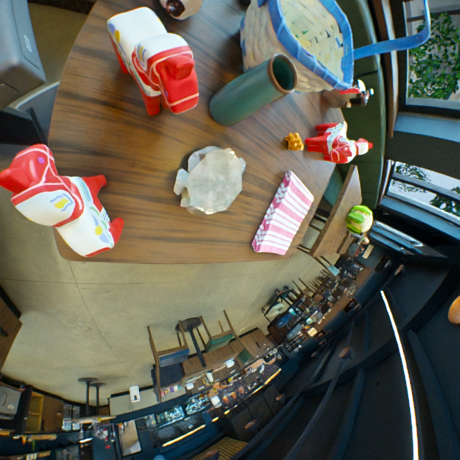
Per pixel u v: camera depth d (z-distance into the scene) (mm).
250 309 2624
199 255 280
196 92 70
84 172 106
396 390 718
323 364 3906
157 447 1563
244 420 2318
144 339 1377
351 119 424
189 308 1529
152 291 1107
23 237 322
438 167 305
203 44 87
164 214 199
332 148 226
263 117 194
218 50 99
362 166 745
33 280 416
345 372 2074
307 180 351
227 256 328
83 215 78
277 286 2749
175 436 2137
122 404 1703
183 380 911
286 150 259
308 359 6308
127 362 1440
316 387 2494
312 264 3532
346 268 6105
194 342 1487
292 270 2760
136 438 2626
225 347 2862
